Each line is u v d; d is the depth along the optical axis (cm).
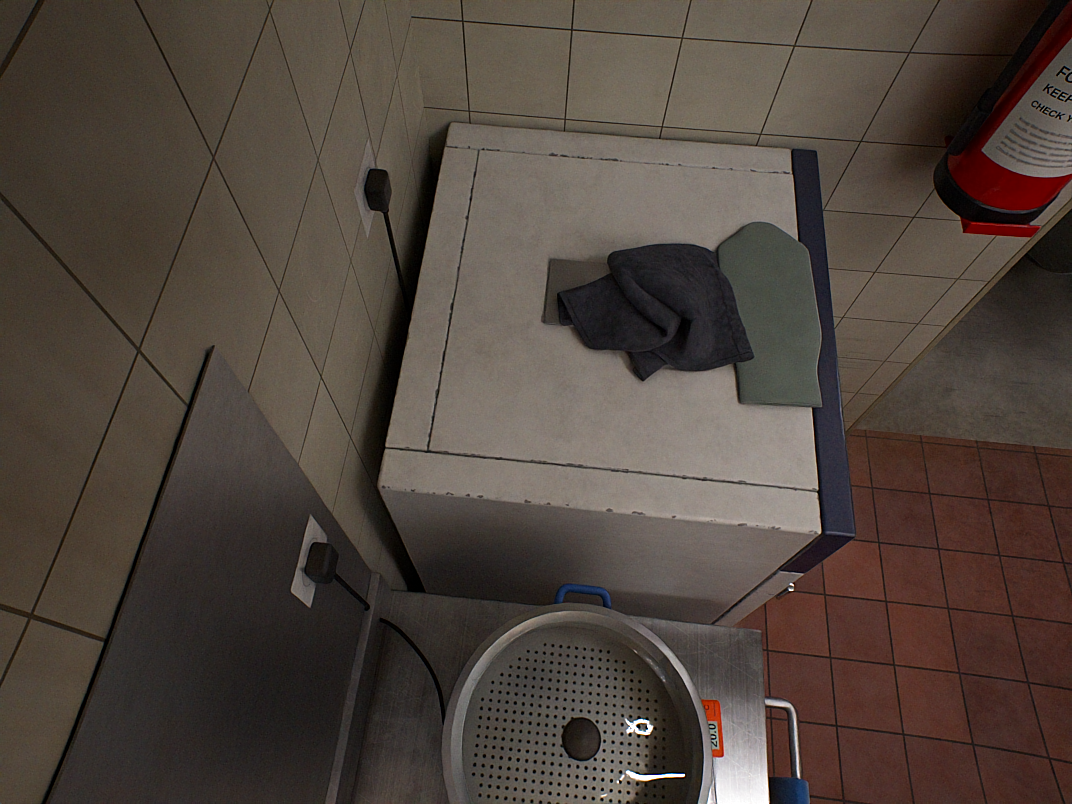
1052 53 86.9
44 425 36.5
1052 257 211.3
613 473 90.9
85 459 39.9
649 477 90.7
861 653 182.7
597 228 108.4
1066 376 218.4
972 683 179.9
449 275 104.3
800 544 91.9
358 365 91.9
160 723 49.9
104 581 42.7
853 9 96.4
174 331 47.7
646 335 95.6
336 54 73.8
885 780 170.3
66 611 39.6
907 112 109.2
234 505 58.0
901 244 133.6
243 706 64.1
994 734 175.1
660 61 105.7
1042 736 175.3
